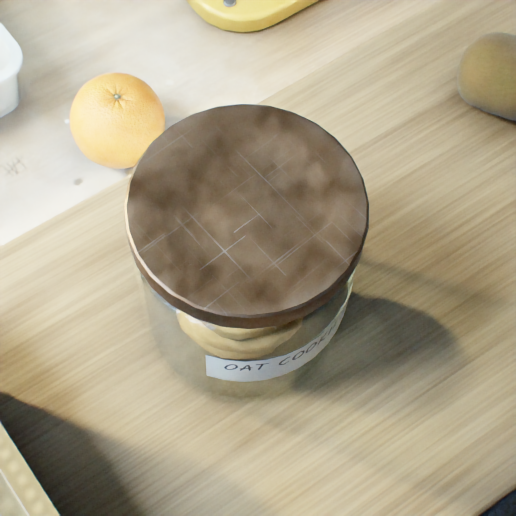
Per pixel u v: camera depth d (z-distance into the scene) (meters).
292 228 0.441
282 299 0.424
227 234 0.439
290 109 0.627
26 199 0.764
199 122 0.465
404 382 0.546
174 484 0.517
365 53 0.649
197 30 0.843
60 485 0.516
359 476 0.521
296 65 0.828
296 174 0.454
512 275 0.577
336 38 0.842
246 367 0.479
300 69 0.827
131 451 0.525
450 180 0.606
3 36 0.835
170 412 0.535
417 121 0.625
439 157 0.613
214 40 0.839
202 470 0.521
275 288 0.427
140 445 0.527
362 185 0.451
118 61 0.826
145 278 0.441
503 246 0.586
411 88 0.637
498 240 0.587
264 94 0.814
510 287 0.573
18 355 0.548
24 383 0.541
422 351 0.554
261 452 0.526
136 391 0.540
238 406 0.537
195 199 0.447
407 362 0.551
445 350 0.555
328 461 0.525
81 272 0.572
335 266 0.432
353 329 0.559
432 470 0.524
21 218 0.757
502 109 0.601
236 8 0.827
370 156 0.613
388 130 0.622
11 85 0.813
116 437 0.528
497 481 0.522
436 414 0.538
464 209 0.597
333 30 0.846
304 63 0.830
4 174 0.774
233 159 0.457
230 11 0.825
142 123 0.728
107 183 0.773
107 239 0.582
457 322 0.563
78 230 0.585
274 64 0.829
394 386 0.544
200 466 0.522
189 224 0.441
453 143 0.618
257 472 0.521
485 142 0.619
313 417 0.535
